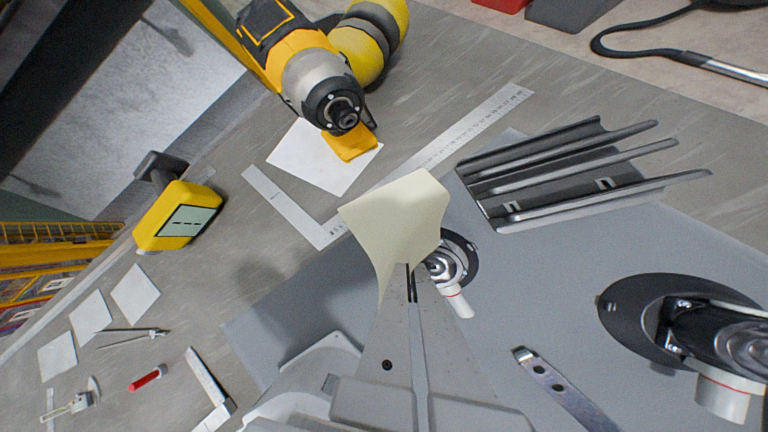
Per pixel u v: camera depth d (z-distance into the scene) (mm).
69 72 1105
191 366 308
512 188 171
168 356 329
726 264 161
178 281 346
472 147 233
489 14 1130
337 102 128
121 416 342
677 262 169
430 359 61
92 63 1103
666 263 171
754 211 162
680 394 159
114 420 346
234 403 281
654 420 161
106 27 1045
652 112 189
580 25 944
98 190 1431
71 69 1100
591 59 955
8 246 1118
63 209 1453
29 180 1326
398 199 246
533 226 195
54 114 1182
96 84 1149
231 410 271
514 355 188
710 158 174
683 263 168
